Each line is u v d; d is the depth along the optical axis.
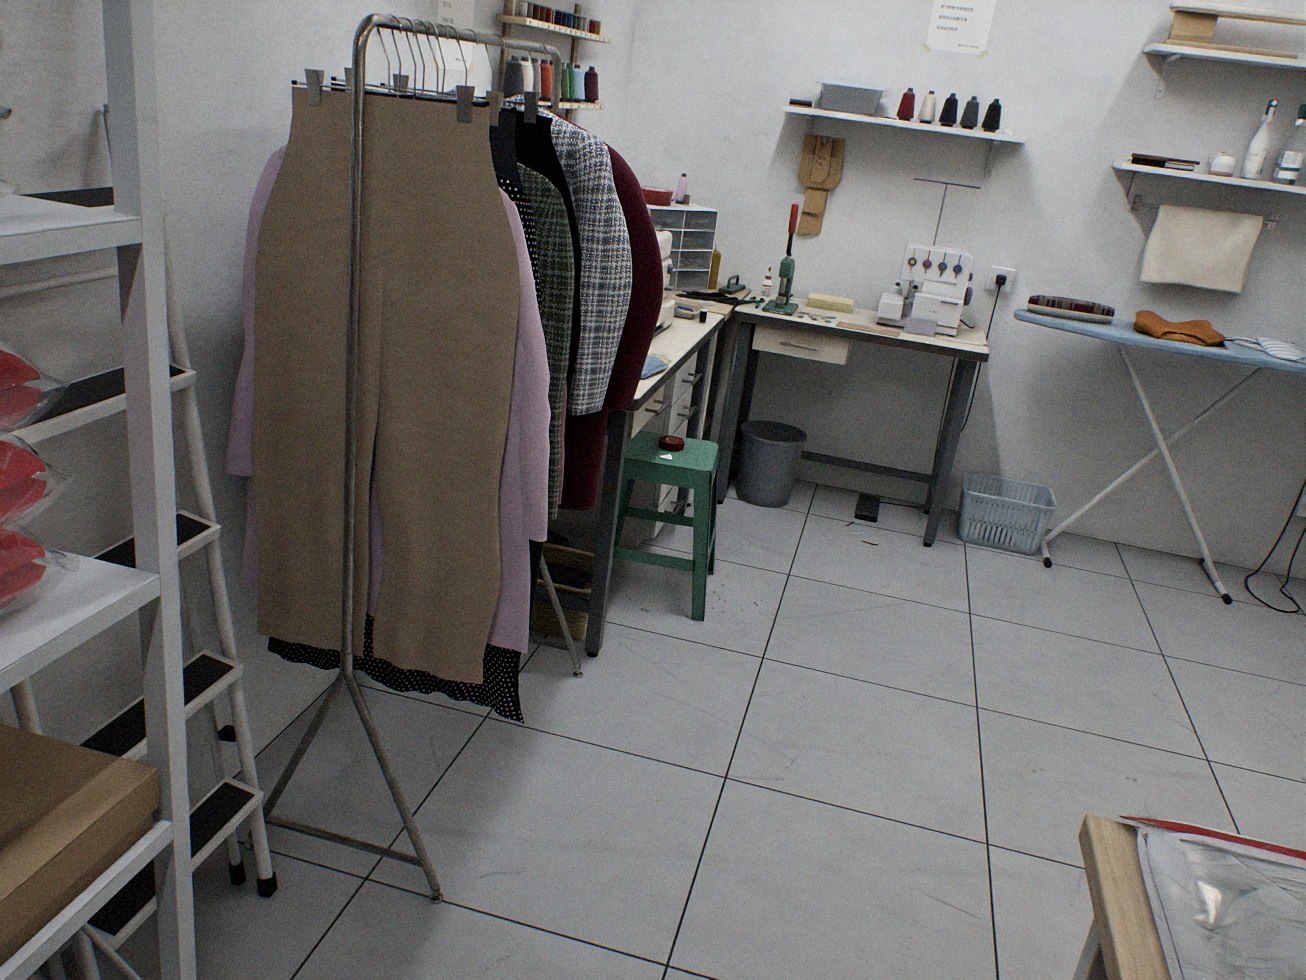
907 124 3.743
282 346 1.807
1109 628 3.494
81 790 1.177
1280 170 3.588
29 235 0.886
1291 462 3.990
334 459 1.847
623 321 2.108
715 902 2.098
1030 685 3.071
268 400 1.845
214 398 1.935
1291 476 4.006
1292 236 3.746
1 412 0.956
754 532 3.885
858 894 2.169
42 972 1.756
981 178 3.927
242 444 1.919
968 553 3.949
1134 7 3.635
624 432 2.673
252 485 1.902
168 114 1.670
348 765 2.353
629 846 2.219
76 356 1.583
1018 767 2.671
